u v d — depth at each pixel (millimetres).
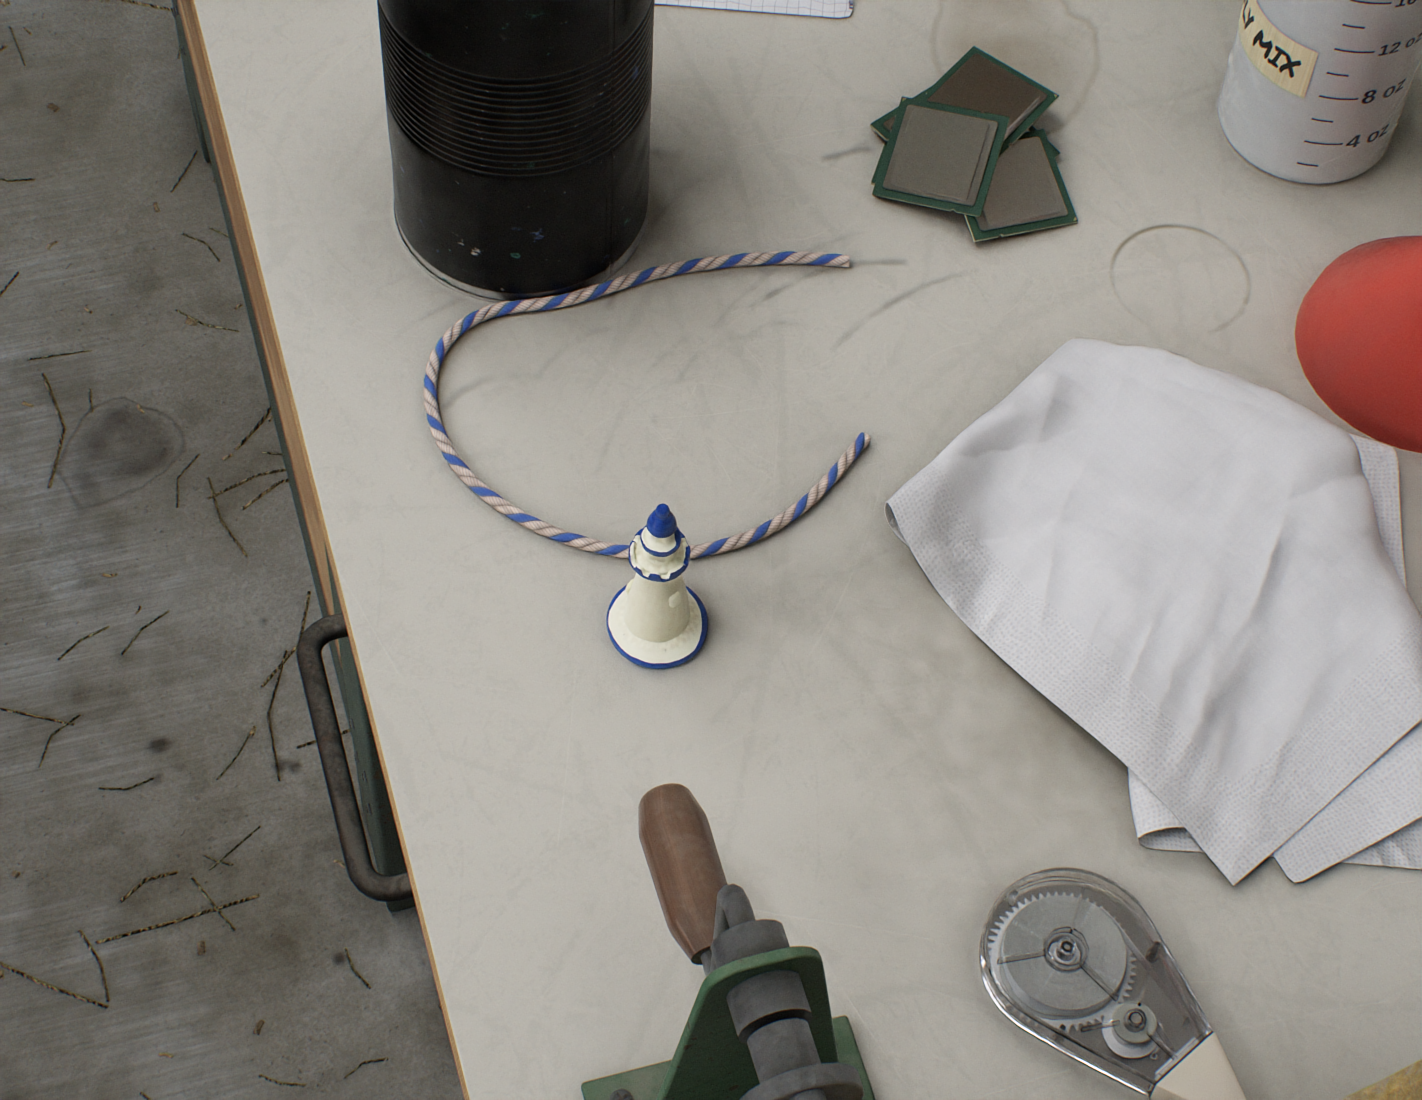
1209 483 989
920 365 1046
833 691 965
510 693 959
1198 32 1148
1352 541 973
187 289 2183
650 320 1052
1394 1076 843
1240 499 984
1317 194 1102
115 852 1909
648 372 1038
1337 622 968
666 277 1064
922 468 1020
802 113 1114
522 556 991
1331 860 934
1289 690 967
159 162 2253
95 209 2223
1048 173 1091
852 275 1069
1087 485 1001
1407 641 962
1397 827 938
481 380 1033
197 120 2221
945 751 954
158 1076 1821
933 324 1057
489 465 1012
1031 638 972
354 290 1054
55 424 2105
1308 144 1112
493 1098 877
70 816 1923
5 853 1905
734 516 1004
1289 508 980
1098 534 990
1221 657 968
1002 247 1080
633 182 1034
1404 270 1023
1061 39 1142
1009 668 974
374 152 1092
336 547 989
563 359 1040
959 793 945
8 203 2223
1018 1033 898
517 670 964
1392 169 1111
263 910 1890
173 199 2232
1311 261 1083
